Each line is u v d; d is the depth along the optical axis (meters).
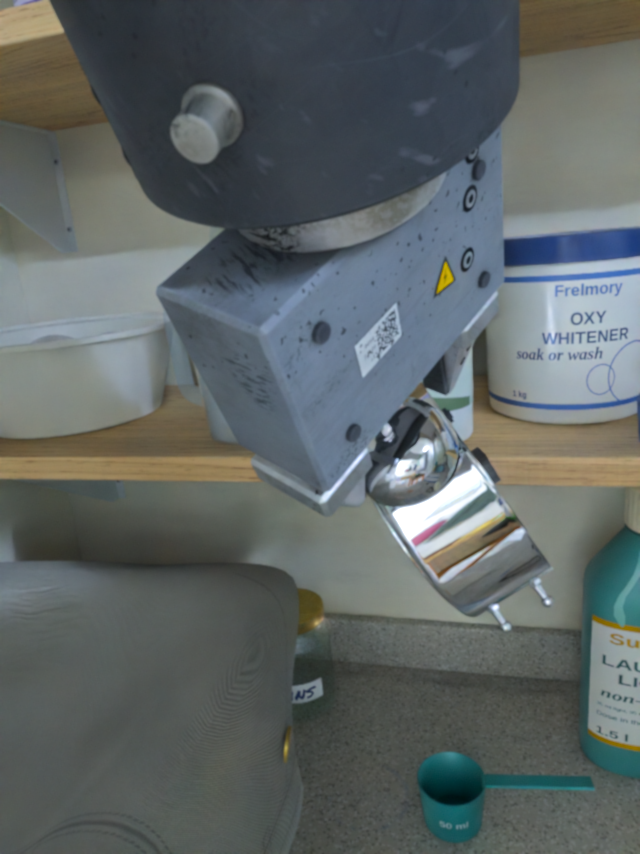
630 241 0.411
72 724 0.423
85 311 0.729
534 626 0.708
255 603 0.468
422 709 0.681
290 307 0.152
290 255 0.164
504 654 0.710
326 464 0.192
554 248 0.417
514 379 0.467
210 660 0.408
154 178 0.141
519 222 0.588
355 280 0.168
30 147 0.649
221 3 0.102
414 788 0.585
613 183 0.560
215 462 0.457
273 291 0.156
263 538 0.762
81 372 0.521
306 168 0.124
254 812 0.391
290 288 0.155
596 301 0.422
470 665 0.726
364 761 0.620
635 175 0.554
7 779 0.409
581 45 0.526
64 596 0.514
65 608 0.505
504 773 0.592
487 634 0.708
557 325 0.433
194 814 0.321
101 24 0.113
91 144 0.668
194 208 0.139
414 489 0.242
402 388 0.211
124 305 0.715
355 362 0.183
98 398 0.540
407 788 0.586
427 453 0.238
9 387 0.515
